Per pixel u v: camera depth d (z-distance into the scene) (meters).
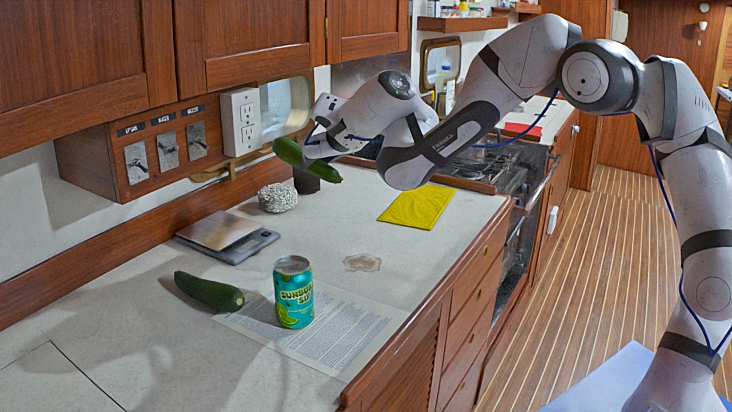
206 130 0.839
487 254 1.221
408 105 0.848
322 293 0.923
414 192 1.367
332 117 0.921
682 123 0.523
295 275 0.776
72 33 0.535
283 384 0.700
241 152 0.884
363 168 1.556
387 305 0.887
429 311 0.870
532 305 2.369
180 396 0.664
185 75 0.716
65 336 0.765
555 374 1.898
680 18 4.763
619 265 2.693
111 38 0.590
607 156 4.354
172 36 0.673
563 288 2.498
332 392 0.687
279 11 0.870
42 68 0.511
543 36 0.644
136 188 0.736
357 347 0.780
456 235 1.139
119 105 0.626
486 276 1.274
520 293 2.120
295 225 1.187
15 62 0.476
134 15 0.611
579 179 3.779
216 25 0.750
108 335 0.781
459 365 1.265
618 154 4.282
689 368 0.583
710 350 0.551
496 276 1.397
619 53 0.549
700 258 0.500
